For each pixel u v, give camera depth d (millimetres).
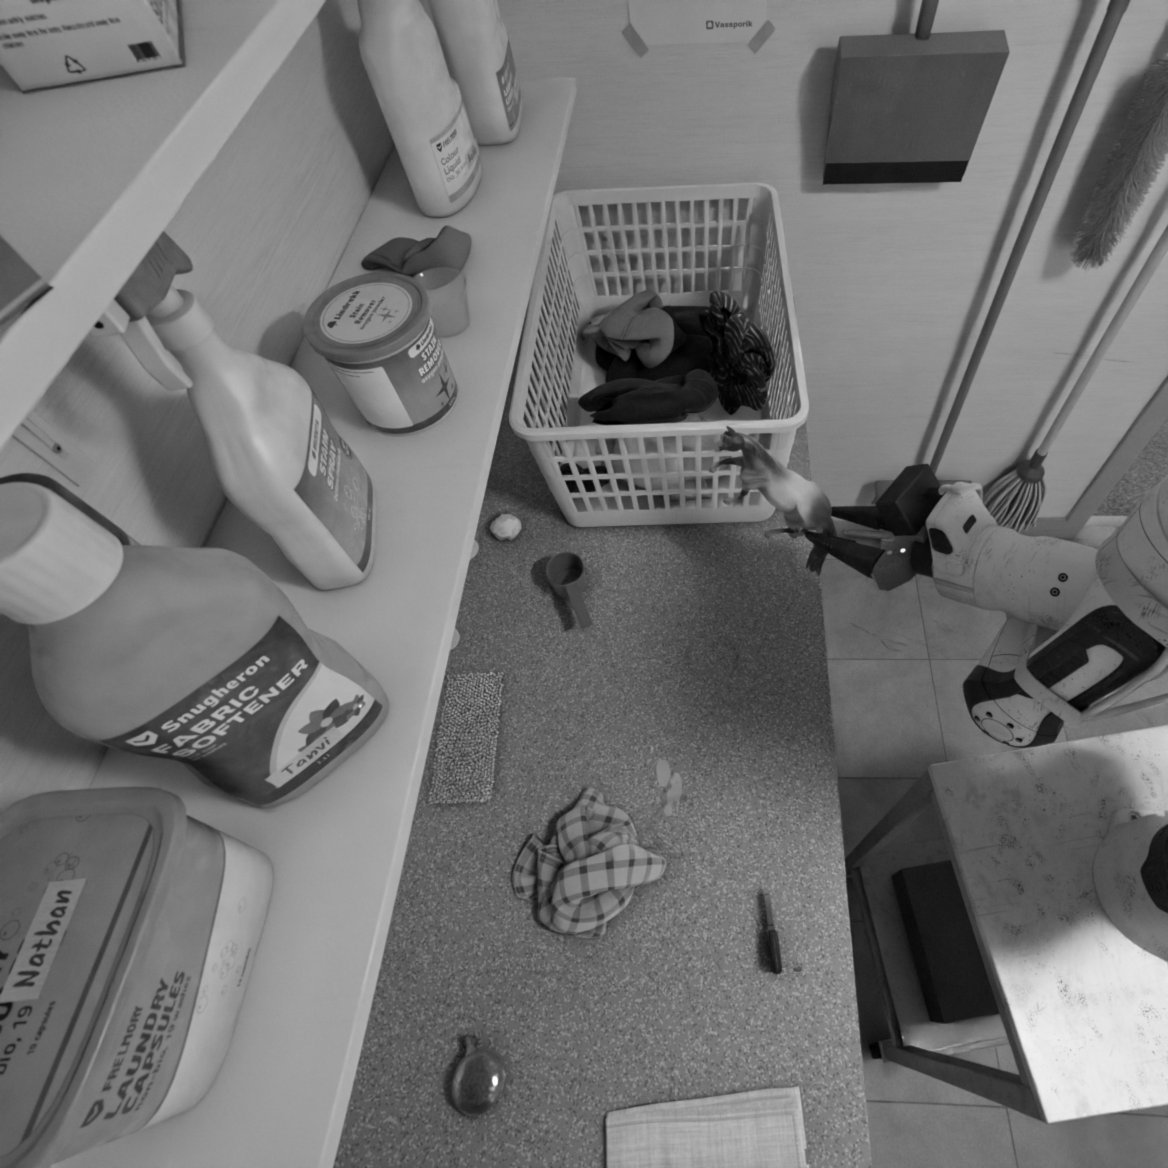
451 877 875
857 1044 768
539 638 1050
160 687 350
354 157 870
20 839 372
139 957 343
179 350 421
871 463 1923
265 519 493
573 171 1255
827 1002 790
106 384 519
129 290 364
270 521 496
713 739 958
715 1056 767
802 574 1093
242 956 427
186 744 387
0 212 253
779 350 1125
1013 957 810
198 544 609
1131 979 794
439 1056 777
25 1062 320
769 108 1157
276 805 481
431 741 971
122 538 411
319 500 511
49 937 344
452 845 896
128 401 538
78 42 295
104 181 263
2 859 367
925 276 1421
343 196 844
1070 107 1087
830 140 1135
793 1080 753
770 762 939
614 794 924
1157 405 1688
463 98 906
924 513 733
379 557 600
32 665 337
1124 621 533
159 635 340
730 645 1032
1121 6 972
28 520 285
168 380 401
